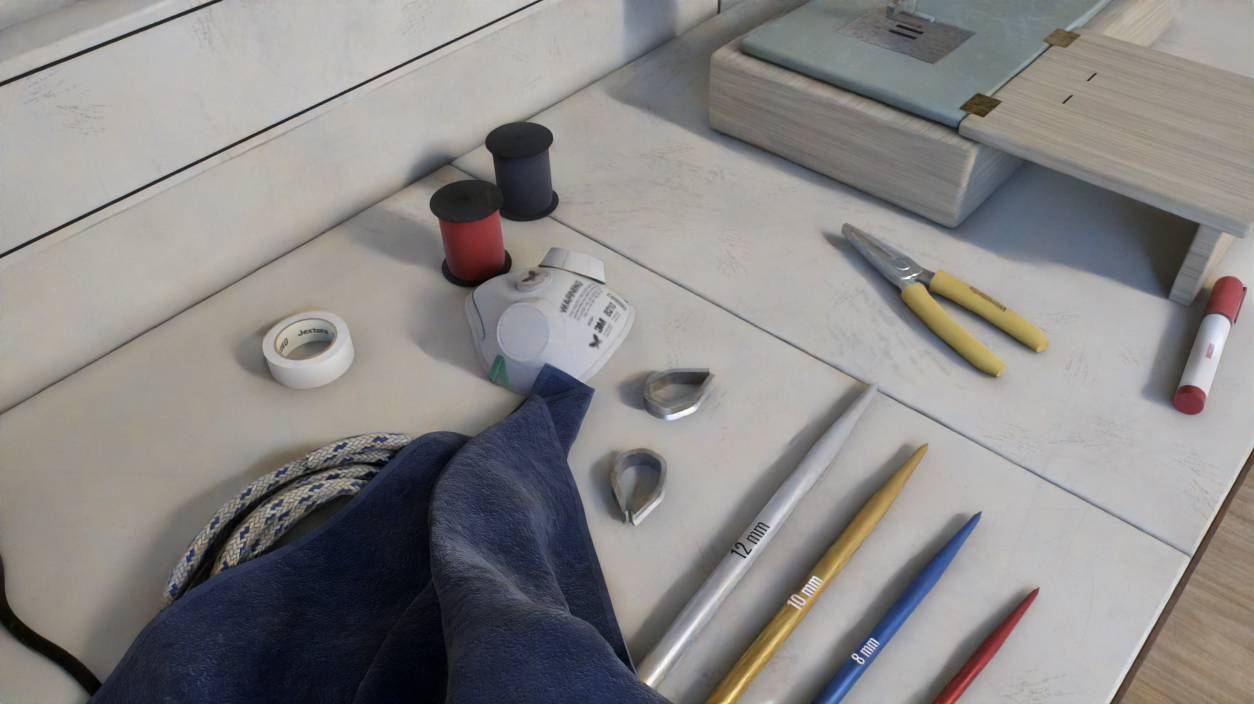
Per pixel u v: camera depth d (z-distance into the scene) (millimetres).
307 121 673
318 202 767
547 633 387
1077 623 508
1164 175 653
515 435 574
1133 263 721
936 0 859
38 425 632
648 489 580
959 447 597
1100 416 612
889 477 582
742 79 815
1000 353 656
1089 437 600
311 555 532
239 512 548
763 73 799
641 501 560
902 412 619
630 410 627
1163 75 752
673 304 702
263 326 697
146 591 538
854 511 564
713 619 516
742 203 790
